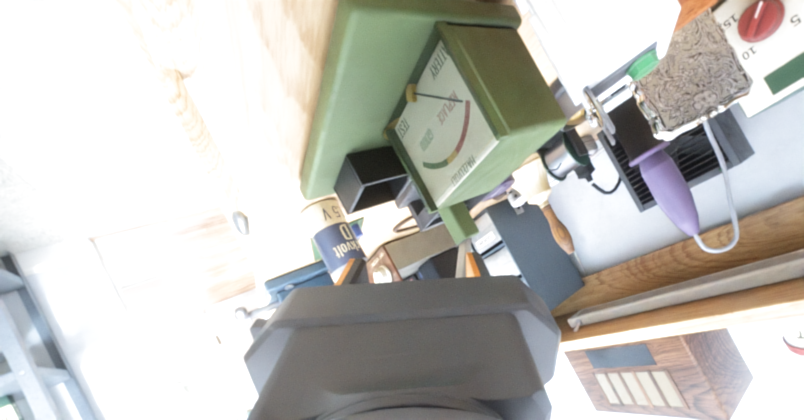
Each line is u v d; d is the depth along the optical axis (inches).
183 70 30.46
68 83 34.22
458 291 5.35
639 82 9.65
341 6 5.12
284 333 4.74
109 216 54.16
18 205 44.03
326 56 6.25
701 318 18.15
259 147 7.63
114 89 36.97
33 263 51.90
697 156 19.94
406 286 5.48
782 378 24.08
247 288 122.06
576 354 28.42
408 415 2.59
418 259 22.62
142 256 69.29
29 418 47.75
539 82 6.98
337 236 11.47
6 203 42.89
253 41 5.33
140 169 48.73
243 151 8.34
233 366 121.10
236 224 16.60
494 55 6.47
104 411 51.36
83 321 53.04
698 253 23.69
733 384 21.77
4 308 42.34
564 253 31.33
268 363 4.94
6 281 47.32
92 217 52.51
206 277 95.01
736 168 21.46
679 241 24.86
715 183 22.58
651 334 20.70
